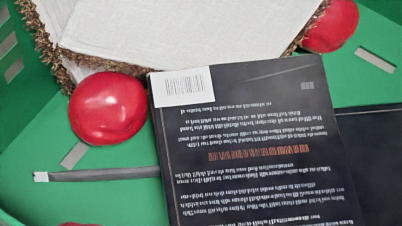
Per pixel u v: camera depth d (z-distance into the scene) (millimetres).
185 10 500
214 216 475
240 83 521
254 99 517
